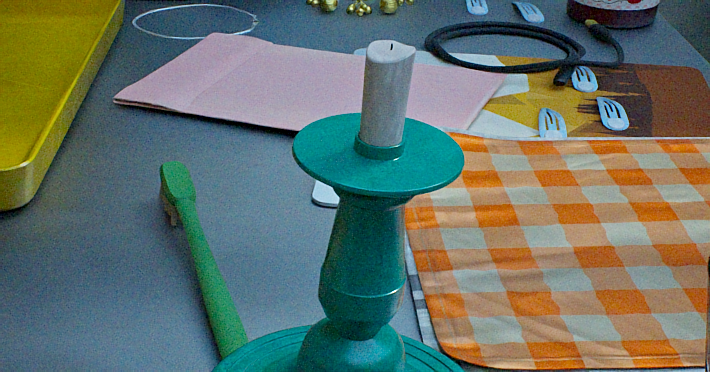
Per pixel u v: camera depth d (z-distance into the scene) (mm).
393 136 308
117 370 413
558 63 673
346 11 802
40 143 525
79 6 762
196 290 464
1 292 459
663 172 563
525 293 460
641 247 498
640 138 603
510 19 802
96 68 665
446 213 519
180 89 641
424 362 401
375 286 331
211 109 628
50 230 507
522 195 535
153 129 611
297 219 522
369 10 801
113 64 700
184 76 659
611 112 632
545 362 416
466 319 441
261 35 757
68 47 718
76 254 488
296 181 558
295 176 563
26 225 510
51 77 670
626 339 432
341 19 793
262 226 515
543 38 760
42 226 510
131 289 463
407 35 765
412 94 642
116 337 432
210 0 825
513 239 501
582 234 506
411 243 497
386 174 304
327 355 349
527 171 560
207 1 823
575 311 449
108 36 696
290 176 563
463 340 428
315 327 360
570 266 481
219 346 417
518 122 626
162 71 666
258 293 463
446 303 452
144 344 428
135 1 818
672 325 442
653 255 492
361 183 299
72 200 533
